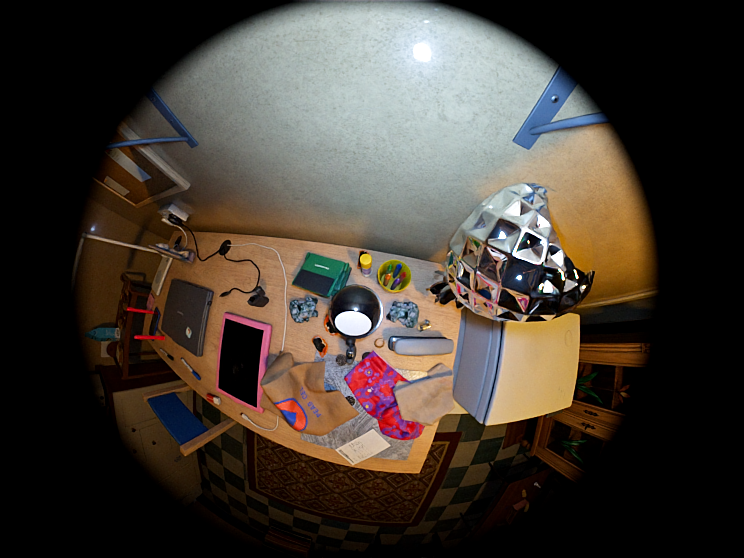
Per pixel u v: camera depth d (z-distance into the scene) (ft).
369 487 2.292
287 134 0.462
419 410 0.934
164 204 0.952
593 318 1.919
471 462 2.322
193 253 1.386
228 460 2.363
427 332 1.145
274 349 1.144
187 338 1.089
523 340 0.890
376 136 0.454
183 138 0.331
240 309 1.242
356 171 0.644
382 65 0.206
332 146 0.521
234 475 2.176
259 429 0.937
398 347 0.951
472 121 0.300
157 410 0.744
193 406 2.757
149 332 1.146
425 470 2.393
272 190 0.834
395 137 0.444
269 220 1.225
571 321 0.872
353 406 1.007
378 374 1.050
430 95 0.267
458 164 0.479
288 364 1.034
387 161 0.561
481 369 1.049
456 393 1.263
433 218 0.854
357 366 1.085
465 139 0.370
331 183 0.744
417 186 0.659
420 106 0.310
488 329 1.118
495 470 1.873
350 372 1.066
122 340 1.180
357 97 0.315
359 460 0.864
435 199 0.707
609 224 0.269
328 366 1.098
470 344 1.322
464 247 0.432
